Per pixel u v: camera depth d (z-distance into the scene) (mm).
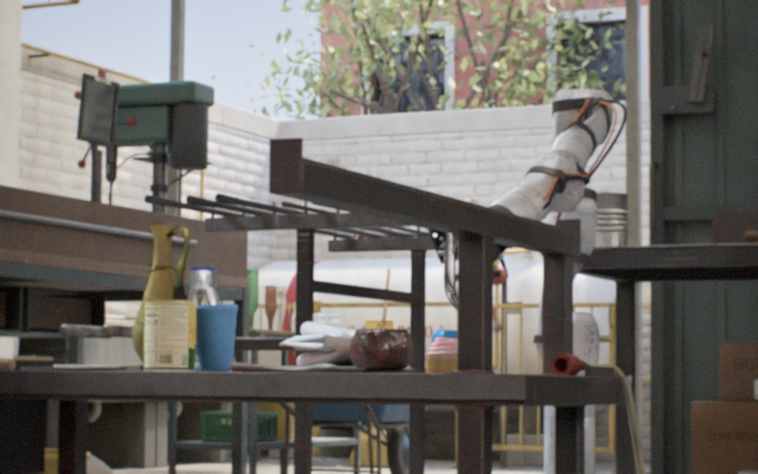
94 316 5784
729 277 4225
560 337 2701
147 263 5545
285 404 8652
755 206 6360
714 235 3943
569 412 2748
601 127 3296
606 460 12539
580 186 3113
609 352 10936
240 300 6107
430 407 12290
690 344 6463
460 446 2380
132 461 10828
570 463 2741
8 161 8021
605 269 4133
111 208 5364
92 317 5787
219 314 2748
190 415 11762
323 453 12529
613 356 10923
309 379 2470
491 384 2361
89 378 2614
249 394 2506
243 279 6108
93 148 5599
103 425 10930
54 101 11023
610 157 12687
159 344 2621
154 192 6020
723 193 6445
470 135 13134
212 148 12812
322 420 8751
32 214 4992
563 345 2698
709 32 6431
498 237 2442
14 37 8083
